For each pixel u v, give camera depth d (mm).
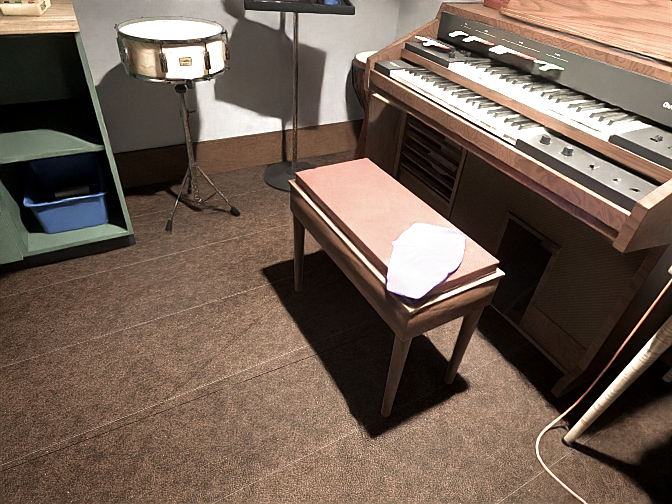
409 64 1722
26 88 1782
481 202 1625
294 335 1540
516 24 1416
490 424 1320
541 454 1257
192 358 1435
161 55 1474
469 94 1398
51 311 1551
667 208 934
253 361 1442
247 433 1247
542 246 1597
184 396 1325
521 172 1151
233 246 1909
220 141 2307
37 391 1305
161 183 2280
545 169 1085
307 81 2358
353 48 2373
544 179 1094
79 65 1821
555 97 1243
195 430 1243
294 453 1210
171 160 2246
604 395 1139
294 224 1520
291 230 2031
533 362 1518
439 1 2097
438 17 1674
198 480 1138
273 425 1271
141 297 1634
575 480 1204
